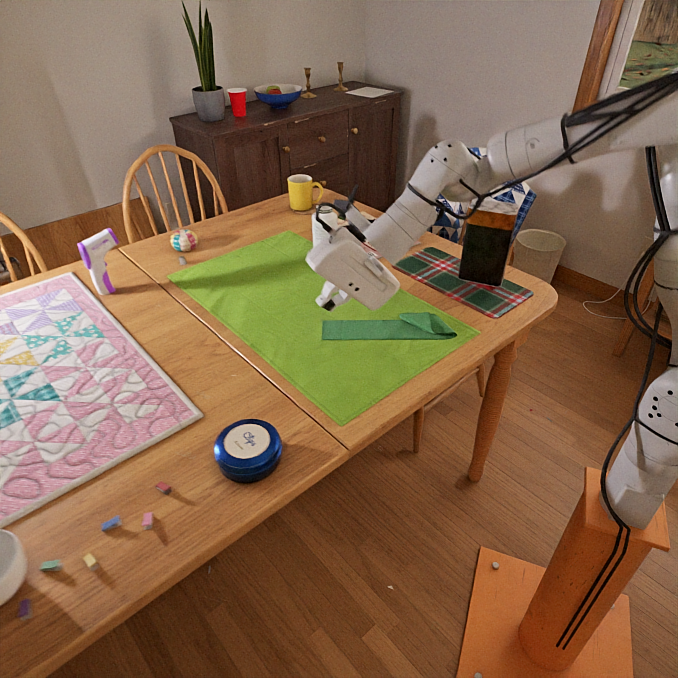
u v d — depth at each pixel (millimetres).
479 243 1209
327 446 886
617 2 2058
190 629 1365
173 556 729
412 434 1901
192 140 2439
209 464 859
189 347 1113
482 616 1369
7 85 2050
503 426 1926
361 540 1564
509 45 2449
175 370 1053
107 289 1282
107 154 2420
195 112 2580
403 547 1543
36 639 643
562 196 2559
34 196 2297
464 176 773
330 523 1611
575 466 1773
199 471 847
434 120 2954
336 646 1327
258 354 1090
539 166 719
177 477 838
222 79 2623
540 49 2349
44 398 986
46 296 1279
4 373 1046
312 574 1481
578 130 667
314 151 2680
